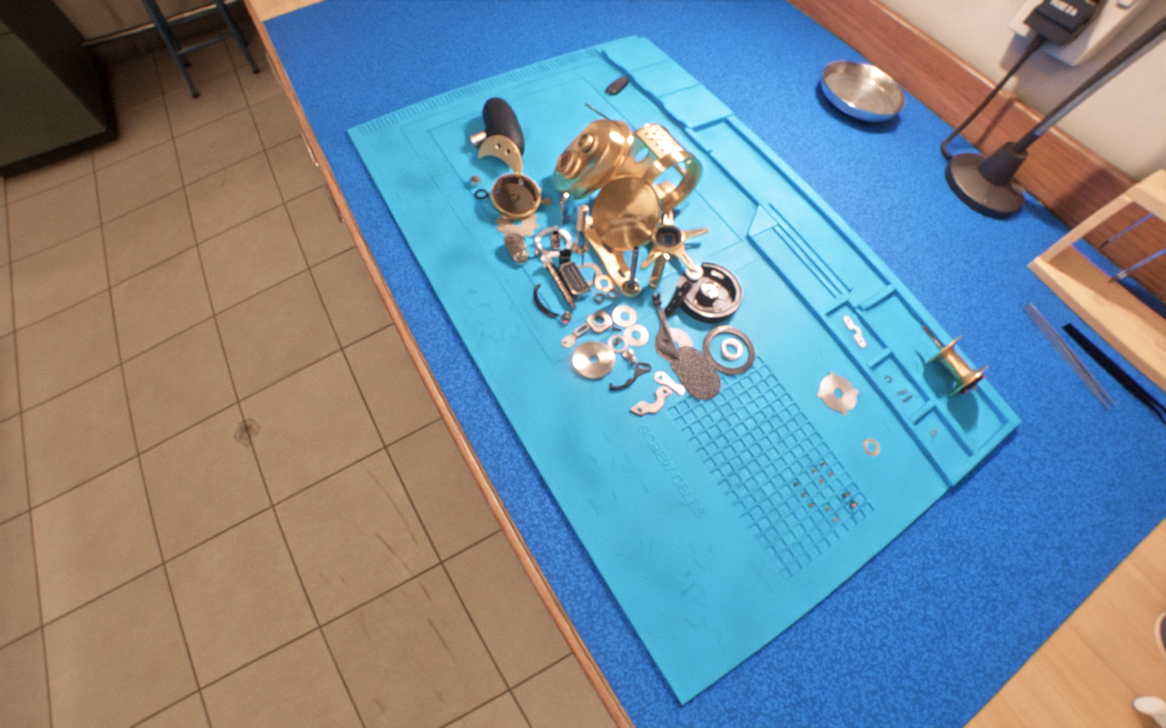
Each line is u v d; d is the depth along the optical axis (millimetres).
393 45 637
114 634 1013
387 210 508
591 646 348
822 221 517
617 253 475
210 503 1152
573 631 356
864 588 366
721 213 513
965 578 369
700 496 392
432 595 1092
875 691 334
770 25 689
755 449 410
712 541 377
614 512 385
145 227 1513
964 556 376
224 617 1044
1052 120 459
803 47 668
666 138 454
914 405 429
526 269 475
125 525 1116
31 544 1086
